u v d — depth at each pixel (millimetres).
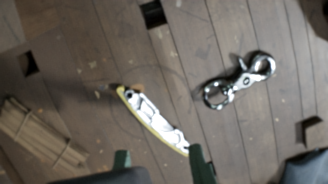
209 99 308
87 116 306
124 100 292
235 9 278
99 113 305
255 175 348
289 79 306
